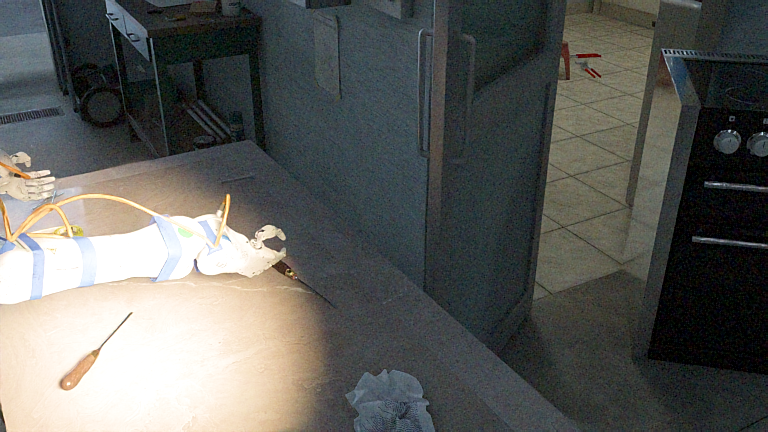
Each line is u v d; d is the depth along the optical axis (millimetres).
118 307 1630
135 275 1320
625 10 6703
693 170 2241
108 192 2121
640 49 5973
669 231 2348
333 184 3075
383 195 2687
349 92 2736
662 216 2330
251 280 1725
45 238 1230
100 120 4462
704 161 2221
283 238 1598
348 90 2740
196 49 3276
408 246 2607
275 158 3647
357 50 2600
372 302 1648
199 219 1418
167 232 1334
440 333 1554
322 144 3079
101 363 1465
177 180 2191
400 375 1403
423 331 1560
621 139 4336
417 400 1345
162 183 2173
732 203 2262
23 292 1165
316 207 2047
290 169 3493
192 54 3277
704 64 2513
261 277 1736
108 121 4488
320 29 2823
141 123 4061
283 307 1631
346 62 2700
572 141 4309
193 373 1439
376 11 2416
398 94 2416
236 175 2221
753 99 2208
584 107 4803
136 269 1304
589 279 3039
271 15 3246
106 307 1630
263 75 3519
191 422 1324
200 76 4362
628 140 4323
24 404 1367
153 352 1495
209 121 4019
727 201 2262
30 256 1157
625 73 5426
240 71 3812
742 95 2239
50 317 1598
